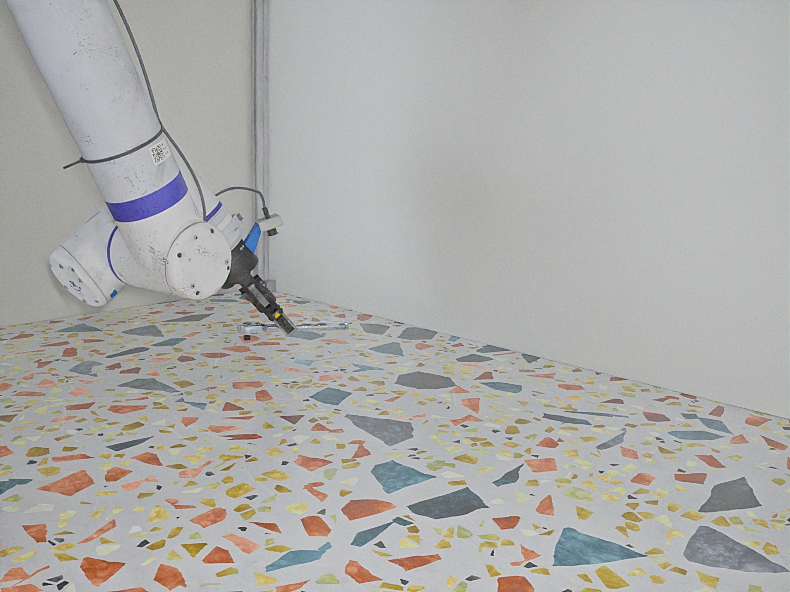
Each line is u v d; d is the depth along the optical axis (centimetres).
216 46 167.6
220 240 94.2
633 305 119.4
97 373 116.9
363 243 160.7
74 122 81.2
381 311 159.6
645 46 112.2
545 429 99.3
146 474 82.5
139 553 66.6
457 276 143.9
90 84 78.7
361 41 153.3
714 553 69.1
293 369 122.3
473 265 140.8
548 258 129.3
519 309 134.9
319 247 170.9
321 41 161.6
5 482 79.0
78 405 102.7
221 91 170.5
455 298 144.9
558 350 130.3
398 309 156.0
